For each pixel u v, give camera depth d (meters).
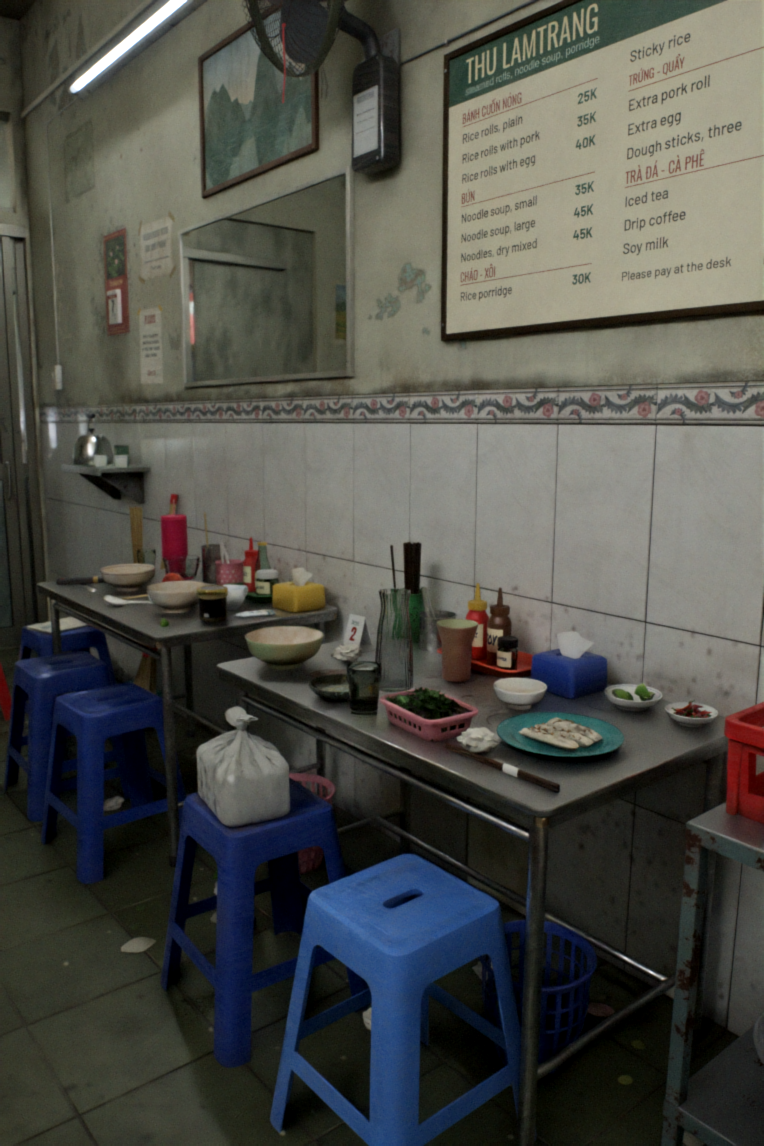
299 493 2.736
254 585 2.791
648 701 1.636
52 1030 1.726
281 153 2.603
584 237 1.782
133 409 3.649
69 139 3.905
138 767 2.690
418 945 1.288
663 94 1.607
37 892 2.242
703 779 1.717
